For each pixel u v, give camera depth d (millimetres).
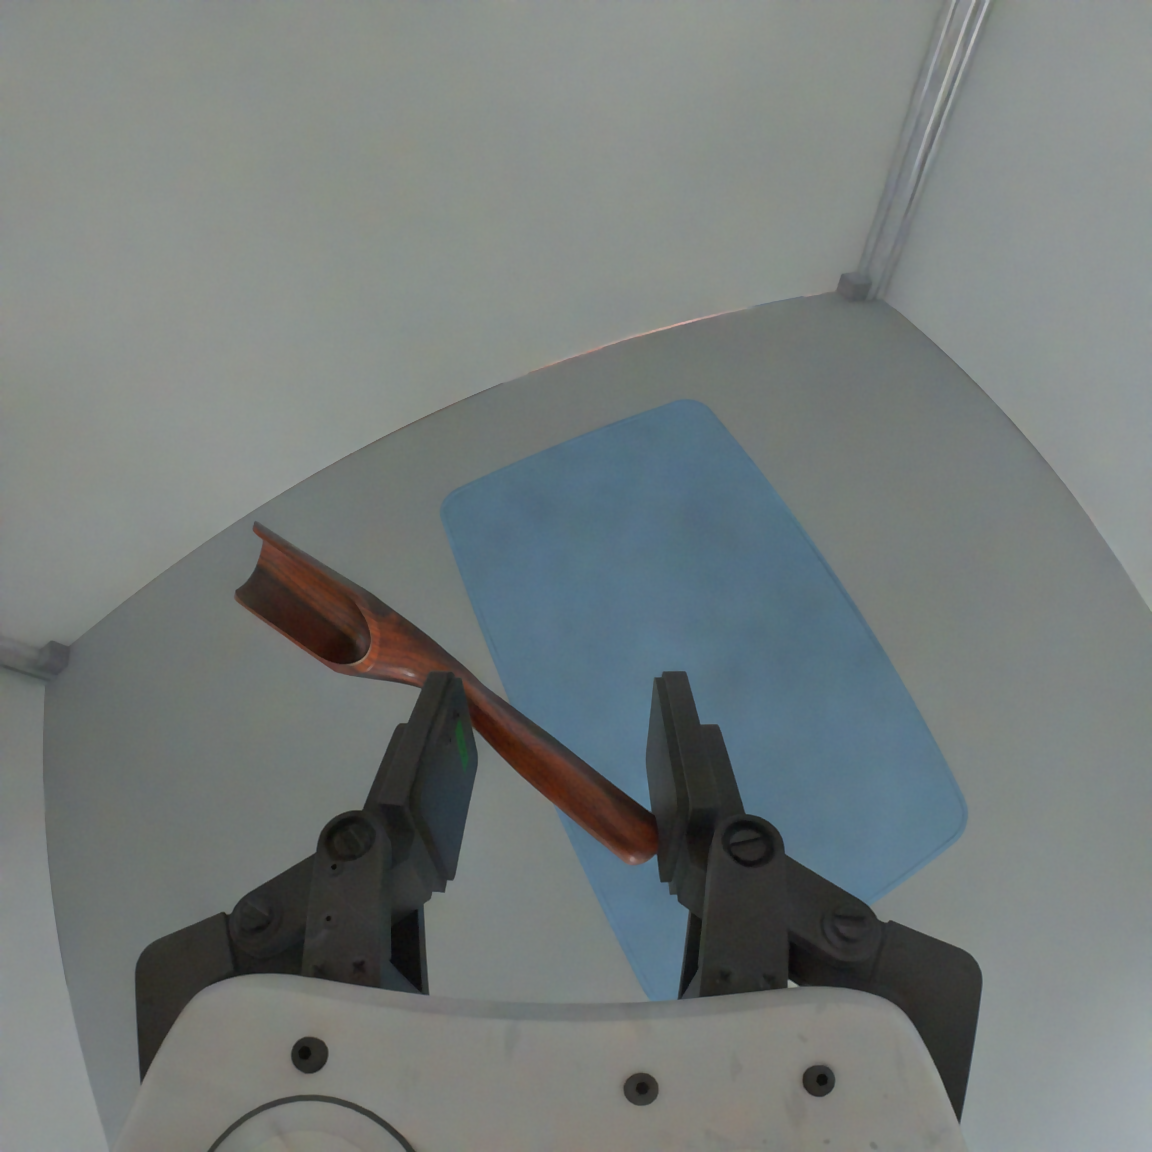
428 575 469
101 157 153
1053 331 379
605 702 413
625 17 216
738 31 241
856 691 400
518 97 259
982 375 514
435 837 82
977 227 388
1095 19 151
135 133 154
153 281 245
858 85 302
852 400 520
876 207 470
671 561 454
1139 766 341
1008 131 277
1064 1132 224
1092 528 442
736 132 341
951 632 413
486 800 392
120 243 205
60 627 453
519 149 305
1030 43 201
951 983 53
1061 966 288
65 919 349
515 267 421
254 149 209
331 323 381
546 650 432
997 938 310
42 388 244
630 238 437
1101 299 303
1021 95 241
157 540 466
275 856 380
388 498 509
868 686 400
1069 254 307
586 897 360
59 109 118
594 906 357
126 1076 284
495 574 462
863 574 439
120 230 198
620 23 220
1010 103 255
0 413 230
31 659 437
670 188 390
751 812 373
